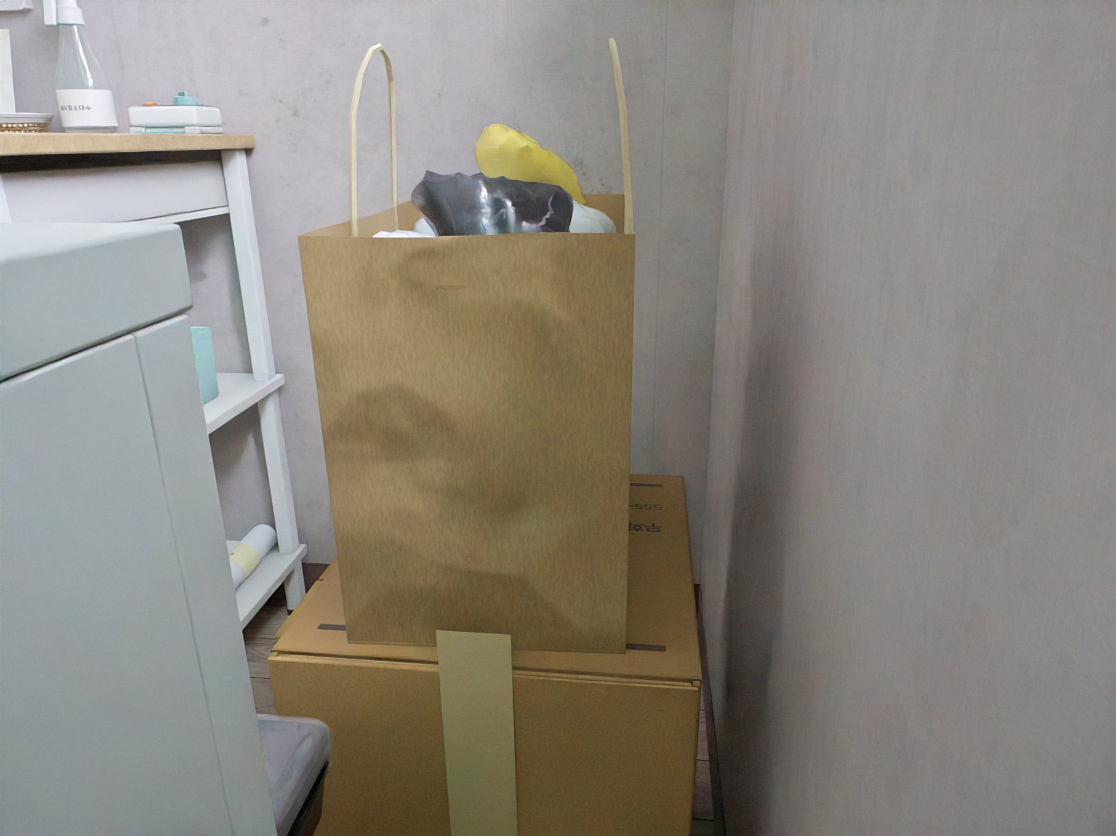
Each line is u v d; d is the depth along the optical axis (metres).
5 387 0.116
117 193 0.838
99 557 0.137
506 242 0.435
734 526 0.777
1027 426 0.186
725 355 0.918
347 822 0.563
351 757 0.542
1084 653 0.160
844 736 0.342
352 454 0.487
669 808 0.523
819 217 0.425
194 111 0.967
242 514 1.262
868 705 0.308
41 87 1.070
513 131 0.630
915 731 0.255
